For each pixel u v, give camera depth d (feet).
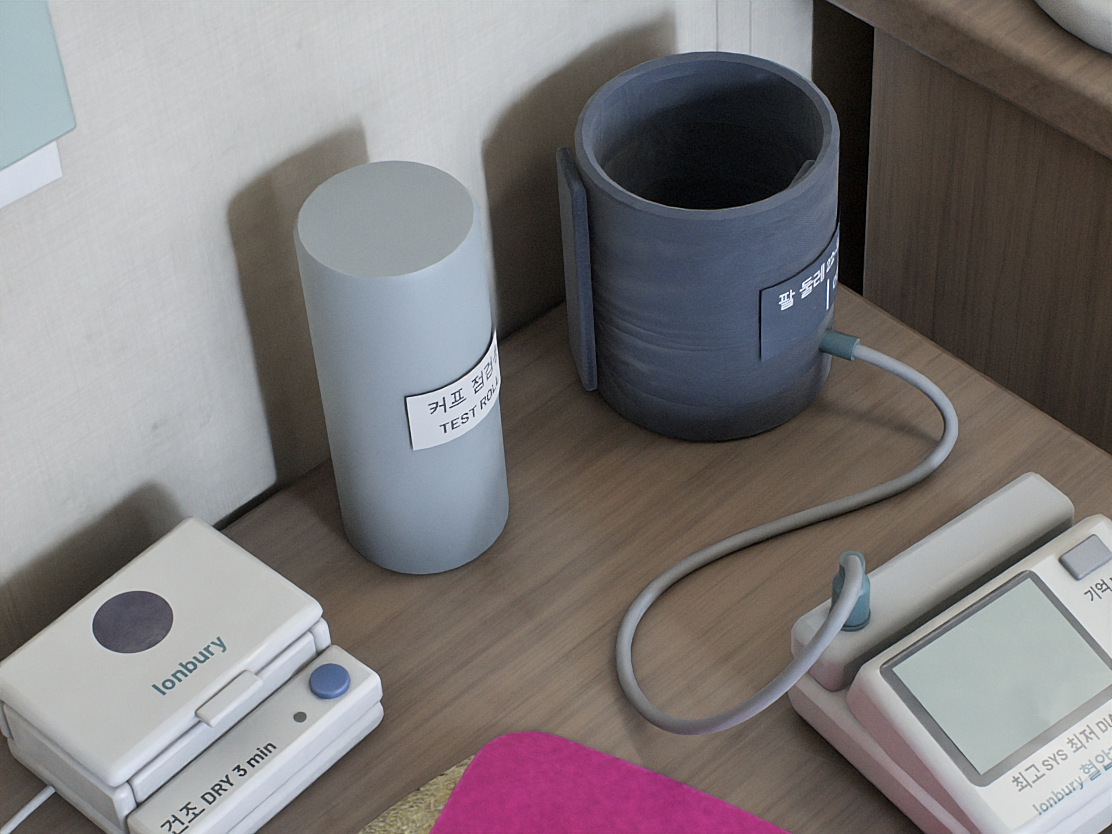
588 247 3.299
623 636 3.187
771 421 3.432
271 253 3.197
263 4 2.962
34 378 3.016
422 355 3.018
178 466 3.284
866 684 2.911
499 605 3.260
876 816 3.000
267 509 3.399
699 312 3.264
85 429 3.124
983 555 3.052
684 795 3.032
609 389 3.469
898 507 3.339
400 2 3.124
